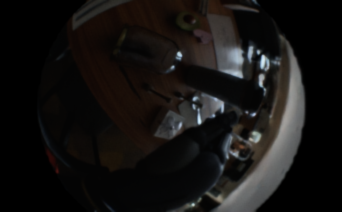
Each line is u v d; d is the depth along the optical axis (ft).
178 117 1.164
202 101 1.548
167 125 1.110
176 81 1.128
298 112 3.884
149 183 0.168
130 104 0.921
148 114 1.079
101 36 0.527
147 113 1.067
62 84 0.914
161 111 1.121
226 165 16.184
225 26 1.251
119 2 0.418
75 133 2.420
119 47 0.451
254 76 12.336
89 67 0.577
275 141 11.771
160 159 0.210
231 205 9.249
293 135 4.047
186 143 0.241
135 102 0.944
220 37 1.272
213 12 0.999
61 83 0.893
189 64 1.141
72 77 1.023
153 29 0.748
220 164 0.228
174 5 0.706
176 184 0.175
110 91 0.765
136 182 0.165
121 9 0.487
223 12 1.103
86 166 0.906
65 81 0.945
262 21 1.280
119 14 0.508
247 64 9.232
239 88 0.684
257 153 17.920
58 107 1.752
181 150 0.225
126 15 0.548
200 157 0.231
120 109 0.877
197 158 0.229
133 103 0.935
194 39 1.037
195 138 0.258
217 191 21.692
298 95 4.281
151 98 1.030
